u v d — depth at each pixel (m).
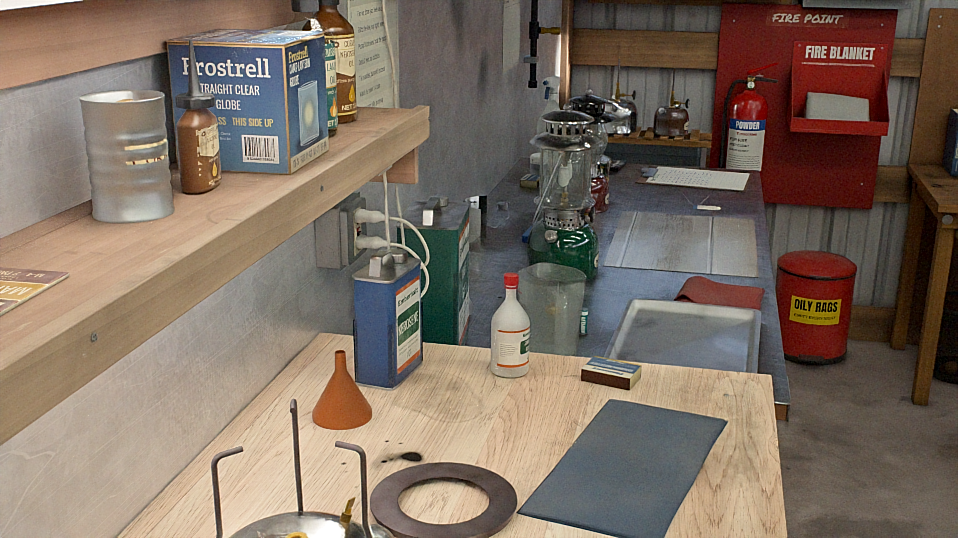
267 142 1.130
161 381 1.203
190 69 1.037
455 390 1.490
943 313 3.861
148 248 0.881
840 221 4.220
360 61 1.786
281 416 1.407
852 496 3.135
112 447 1.111
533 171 3.143
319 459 1.296
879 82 3.973
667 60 4.135
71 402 1.031
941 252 3.554
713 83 4.161
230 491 1.222
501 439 1.350
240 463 1.285
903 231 4.178
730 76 4.089
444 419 1.403
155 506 1.189
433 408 1.434
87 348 0.718
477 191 2.791
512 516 1.174
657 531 1.143
